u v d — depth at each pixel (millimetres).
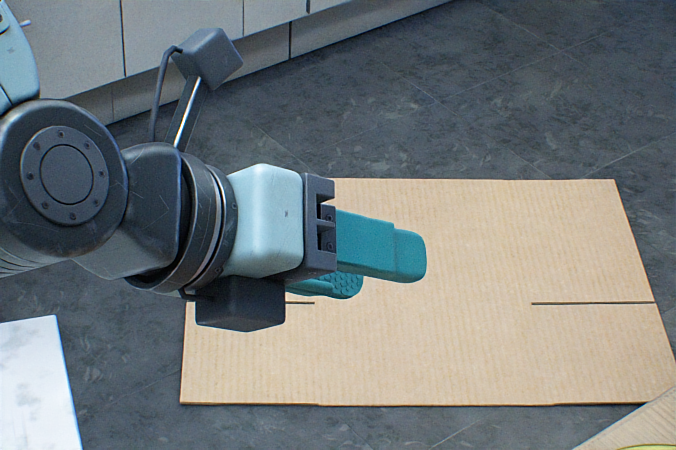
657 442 1080
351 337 2488
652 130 3082
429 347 2477
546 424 2347
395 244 736
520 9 3496
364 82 3186
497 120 3085
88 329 2481
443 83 3198
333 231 699
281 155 2939
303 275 682
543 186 2881
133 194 620
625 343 2505
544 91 3191
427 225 2760
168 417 2319
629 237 2751
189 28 2911
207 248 647
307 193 675
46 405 1191
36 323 1272
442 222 2770
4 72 586
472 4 3504
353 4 3287
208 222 644
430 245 2709
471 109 3116
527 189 2871
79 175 594
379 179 2876
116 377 2388
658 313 2571
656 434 1087
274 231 653
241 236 657
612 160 2982
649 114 3134
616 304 2590
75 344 2448
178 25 2887
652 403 1114
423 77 3215
